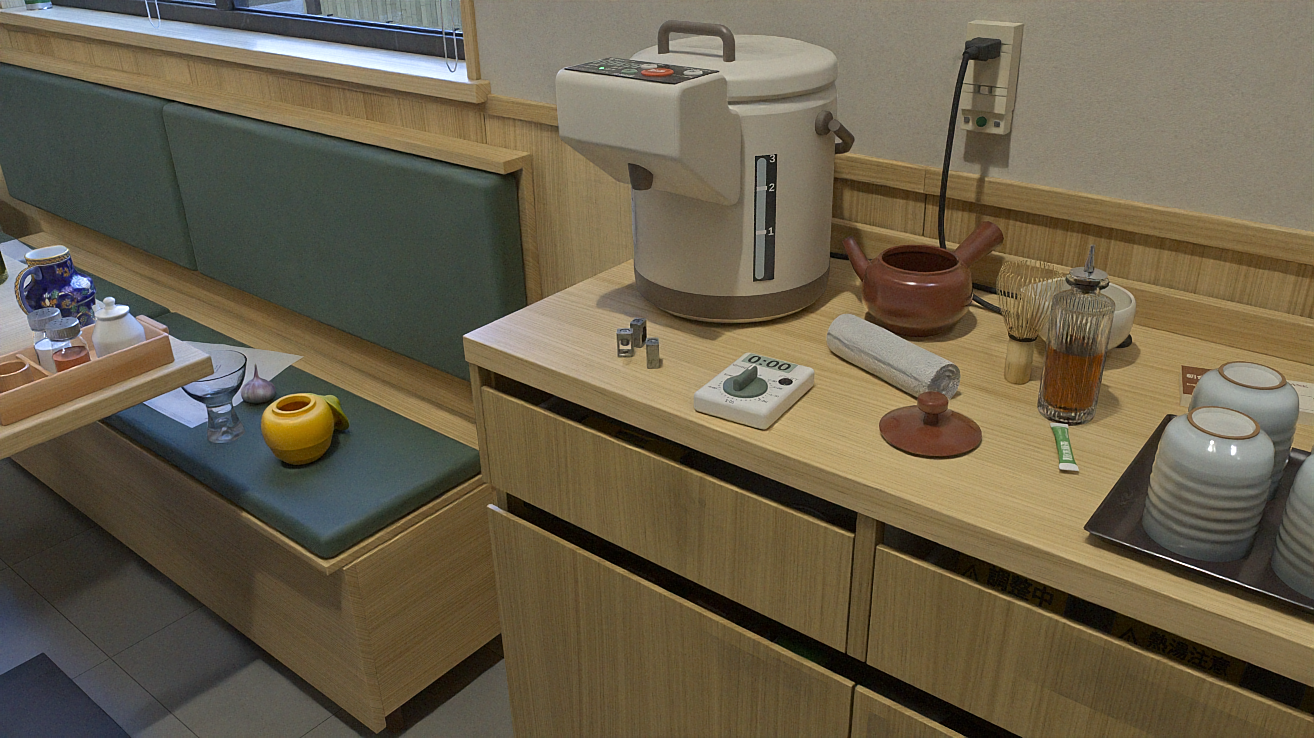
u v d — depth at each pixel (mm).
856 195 1265
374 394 2012
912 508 807
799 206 1051
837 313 1125
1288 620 670
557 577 1157
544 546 1151
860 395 959
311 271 1970
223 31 2145
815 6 1210
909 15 1143
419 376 1984
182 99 2099
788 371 961
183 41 2075
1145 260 1076
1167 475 721
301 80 1903
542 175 1601
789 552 915
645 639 1095
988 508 792
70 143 2465
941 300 1028
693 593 1269
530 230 1640
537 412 1072
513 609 1240
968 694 844
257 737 1744
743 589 970
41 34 2534
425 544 1640
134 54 2286
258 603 1787
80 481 2183
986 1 1085
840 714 948
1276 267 999
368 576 1563
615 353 1051
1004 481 825
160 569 2055
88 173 2460
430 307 1766
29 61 2509
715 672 1041
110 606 2061
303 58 1837
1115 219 1072
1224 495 697
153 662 1914
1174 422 729
